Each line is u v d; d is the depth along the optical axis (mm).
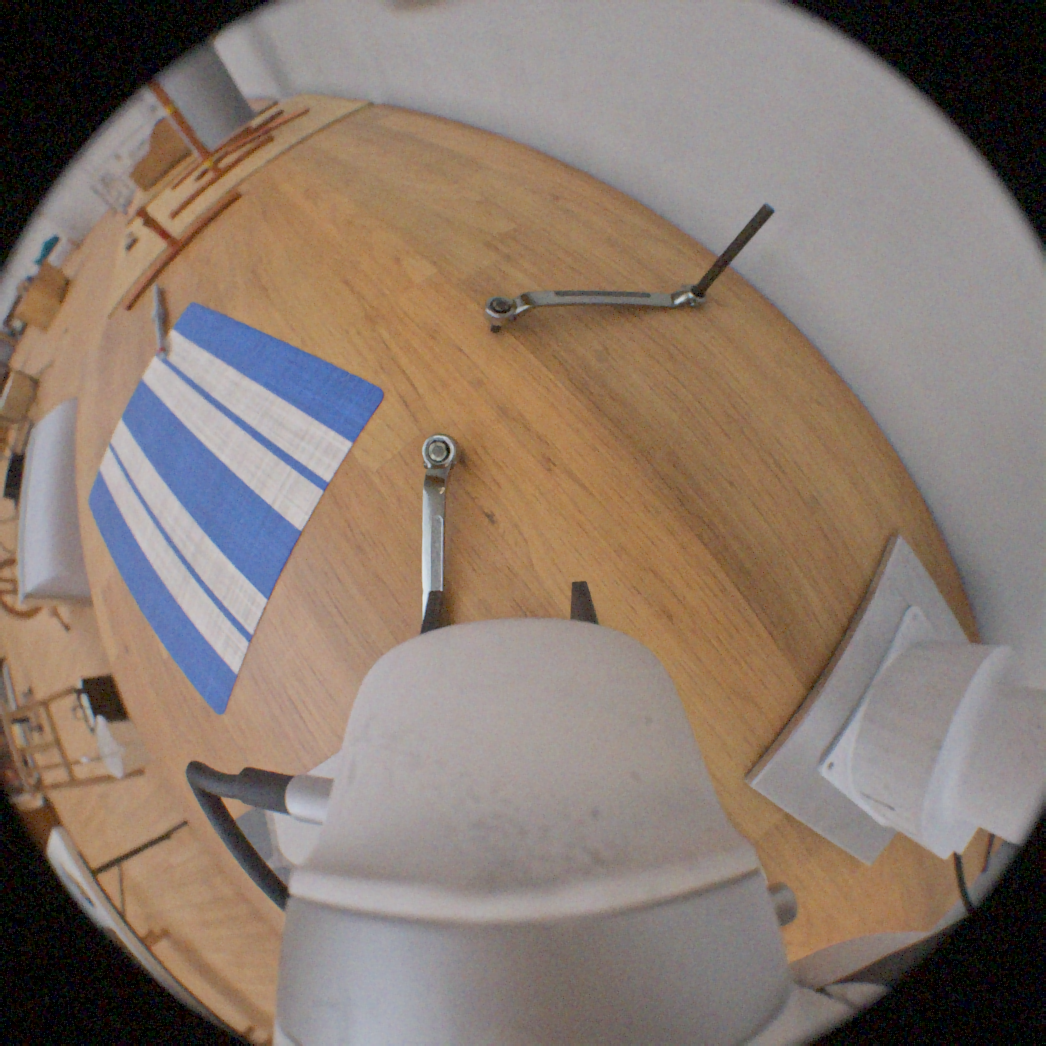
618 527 202
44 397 1573
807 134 94
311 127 333
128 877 831
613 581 198
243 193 306
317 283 247
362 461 217
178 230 317
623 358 217
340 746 192
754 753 176
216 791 53
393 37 179
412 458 215
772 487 199
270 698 198
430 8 123
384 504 212
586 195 245
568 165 255
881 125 55
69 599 649
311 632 203
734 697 183
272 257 262
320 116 343
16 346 2577
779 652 185
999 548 131
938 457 162
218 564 213
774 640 186
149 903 797
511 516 206
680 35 81
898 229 96
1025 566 108
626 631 193
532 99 206
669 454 206
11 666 1158
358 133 304
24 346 2295
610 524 202
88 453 254
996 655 90
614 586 197
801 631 185
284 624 205
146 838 902
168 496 226
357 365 229
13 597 1251
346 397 224
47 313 1817
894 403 178
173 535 220
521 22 120
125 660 210
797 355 211
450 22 139
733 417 207
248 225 283
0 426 1561
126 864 854
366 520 211
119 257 354
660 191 219
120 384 263
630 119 172
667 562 197
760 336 215
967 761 76
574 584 103
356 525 211
